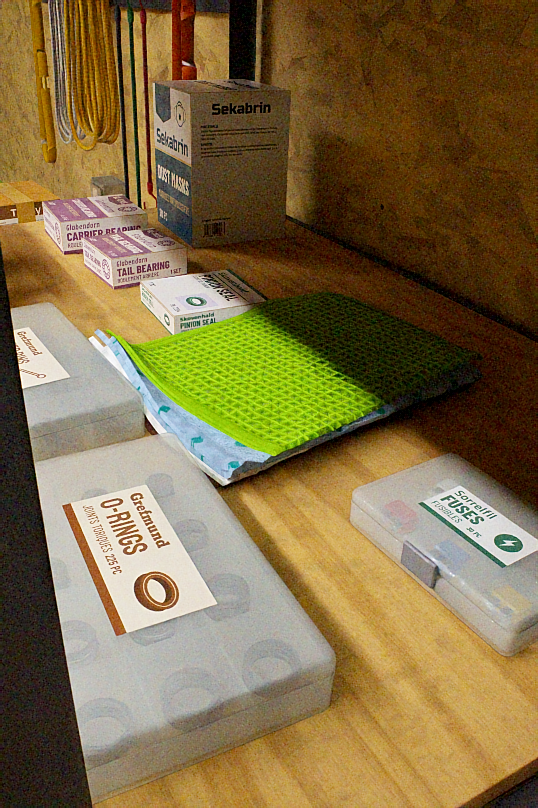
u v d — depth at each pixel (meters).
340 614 0.397
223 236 0.960
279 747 0.324
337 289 0.833
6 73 2.650
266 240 0.989
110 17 1.554
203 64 1.285
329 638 0.381
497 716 0.341
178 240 0.978
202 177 0.910
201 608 0.348
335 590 0.413
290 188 1.128
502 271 0.790
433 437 0.559
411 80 0.843
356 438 0.555
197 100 0.862
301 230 1.036
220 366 0.590
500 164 0.758
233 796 0.303
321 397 0.550
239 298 0.733
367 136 0.937
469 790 0.308
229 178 0.927
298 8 1.002
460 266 0.845
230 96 0.878
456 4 0.757
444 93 0.803
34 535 0.117
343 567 0.430
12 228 1.008
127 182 1.518
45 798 0.148
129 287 0.819
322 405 0.539
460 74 0.776
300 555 0.438
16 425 0.107
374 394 0.557
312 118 1.034
